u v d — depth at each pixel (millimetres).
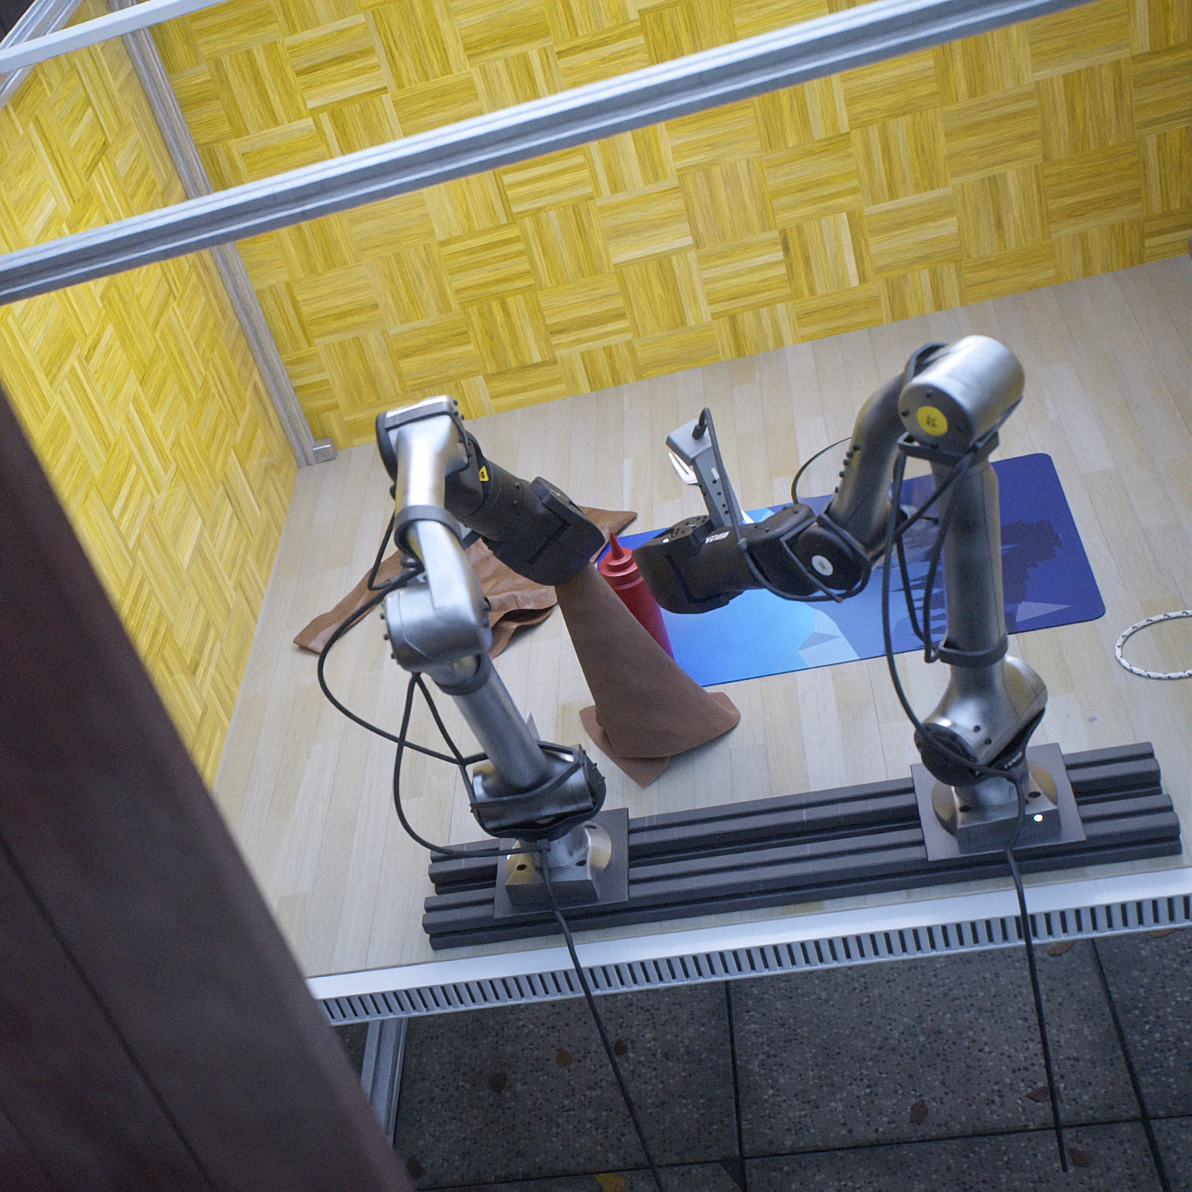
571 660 2071
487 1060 2640
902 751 1764
